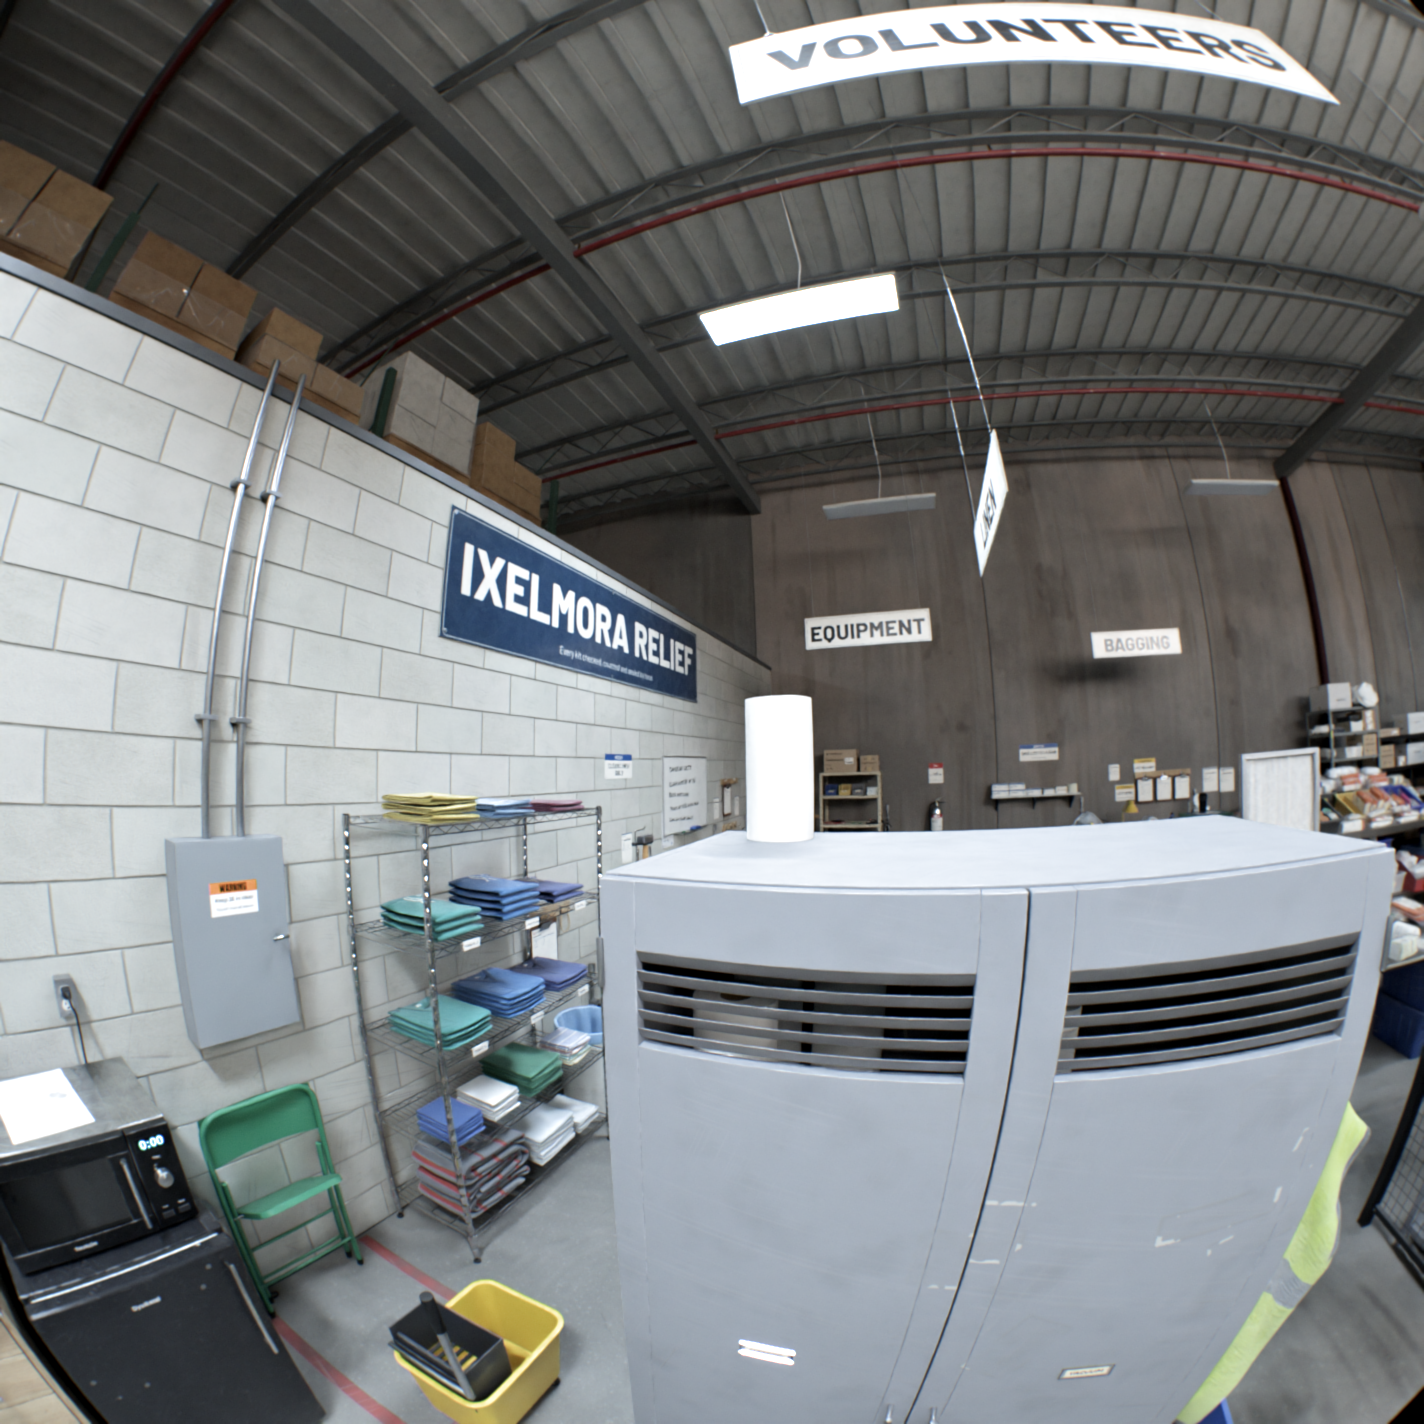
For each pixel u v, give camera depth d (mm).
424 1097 1931
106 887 1007
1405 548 3703
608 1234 1667
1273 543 4852
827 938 514
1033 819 6081
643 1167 558
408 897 1883
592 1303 1280
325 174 2558
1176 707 5420
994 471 2036
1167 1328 249
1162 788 5381
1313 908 310
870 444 7053
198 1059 1135
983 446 6686
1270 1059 301
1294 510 4593
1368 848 296
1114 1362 262
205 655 1364
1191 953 366
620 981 596
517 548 2830
